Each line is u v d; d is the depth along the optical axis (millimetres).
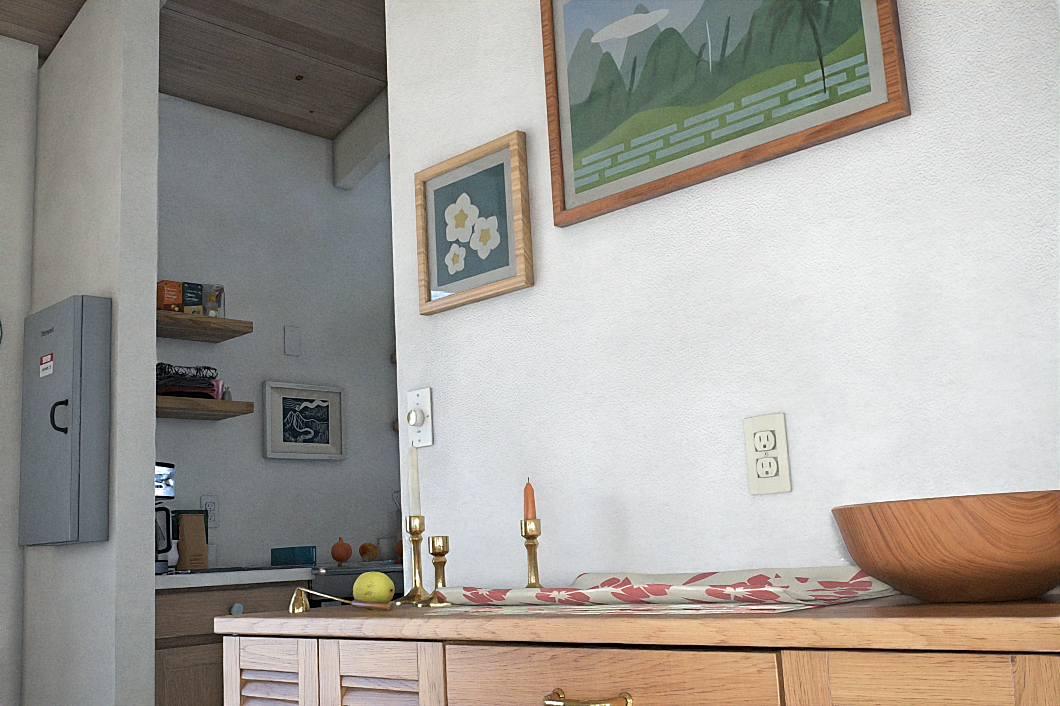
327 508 4413
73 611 3189
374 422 4657
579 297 1911
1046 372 1354
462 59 2190
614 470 1821
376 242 4828
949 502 1061
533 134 2028
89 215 3359
